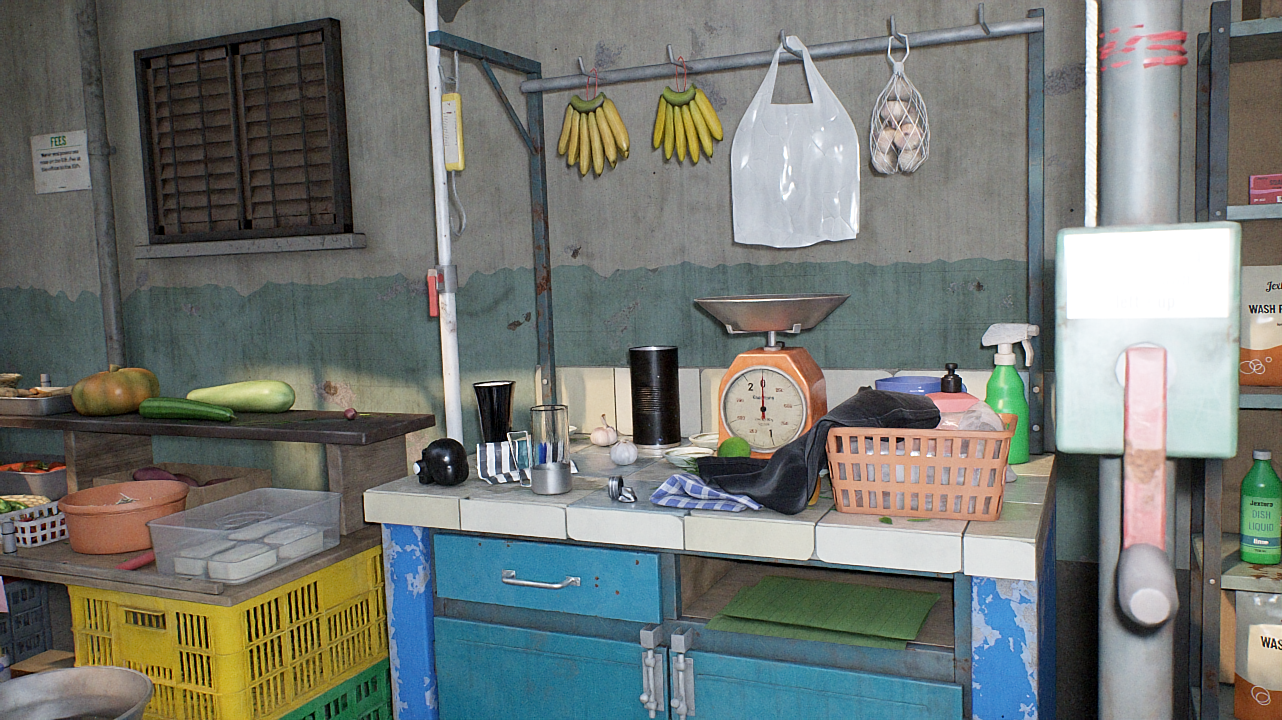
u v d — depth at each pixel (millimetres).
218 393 2377
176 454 3687
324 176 3257
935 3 2463
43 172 3818
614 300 2898
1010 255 2451
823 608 1602
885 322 2590
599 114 2028
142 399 2419
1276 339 2039
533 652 1703
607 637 1657
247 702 1767
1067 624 2484
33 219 3875
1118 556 697
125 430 2292
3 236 3956
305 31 3199
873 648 1482
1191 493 2312
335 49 3174
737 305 1805
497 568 1720
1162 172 663
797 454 1562
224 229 3449
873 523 1440
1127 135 667
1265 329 2045
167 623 1797
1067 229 627
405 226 3170
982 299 2487
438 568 1771
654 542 1555
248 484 2351
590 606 1653
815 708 1510
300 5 3250
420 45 3079
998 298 2472
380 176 3190
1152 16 654
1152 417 593
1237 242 588
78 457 2400
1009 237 2448
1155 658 694
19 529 2071
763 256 2705
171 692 1957
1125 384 599
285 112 3298
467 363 3127
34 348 3947
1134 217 670
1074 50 2349
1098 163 2352
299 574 1854
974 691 1405
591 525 1597
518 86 2956
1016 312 2458
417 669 1803
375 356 3270
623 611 1628
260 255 3426
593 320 2933
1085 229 622
